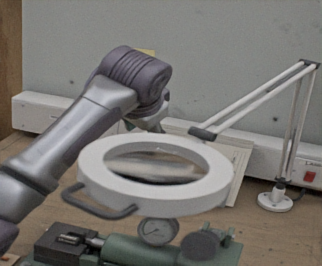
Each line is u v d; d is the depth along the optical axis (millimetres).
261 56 1007
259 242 915
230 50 1017
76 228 816
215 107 1094
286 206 1023
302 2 932
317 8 931
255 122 1089
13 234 524
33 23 1098
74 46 1102
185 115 1124
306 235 952
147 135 567
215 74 1053
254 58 1013
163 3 1000
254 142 1052
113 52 612
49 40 1110
